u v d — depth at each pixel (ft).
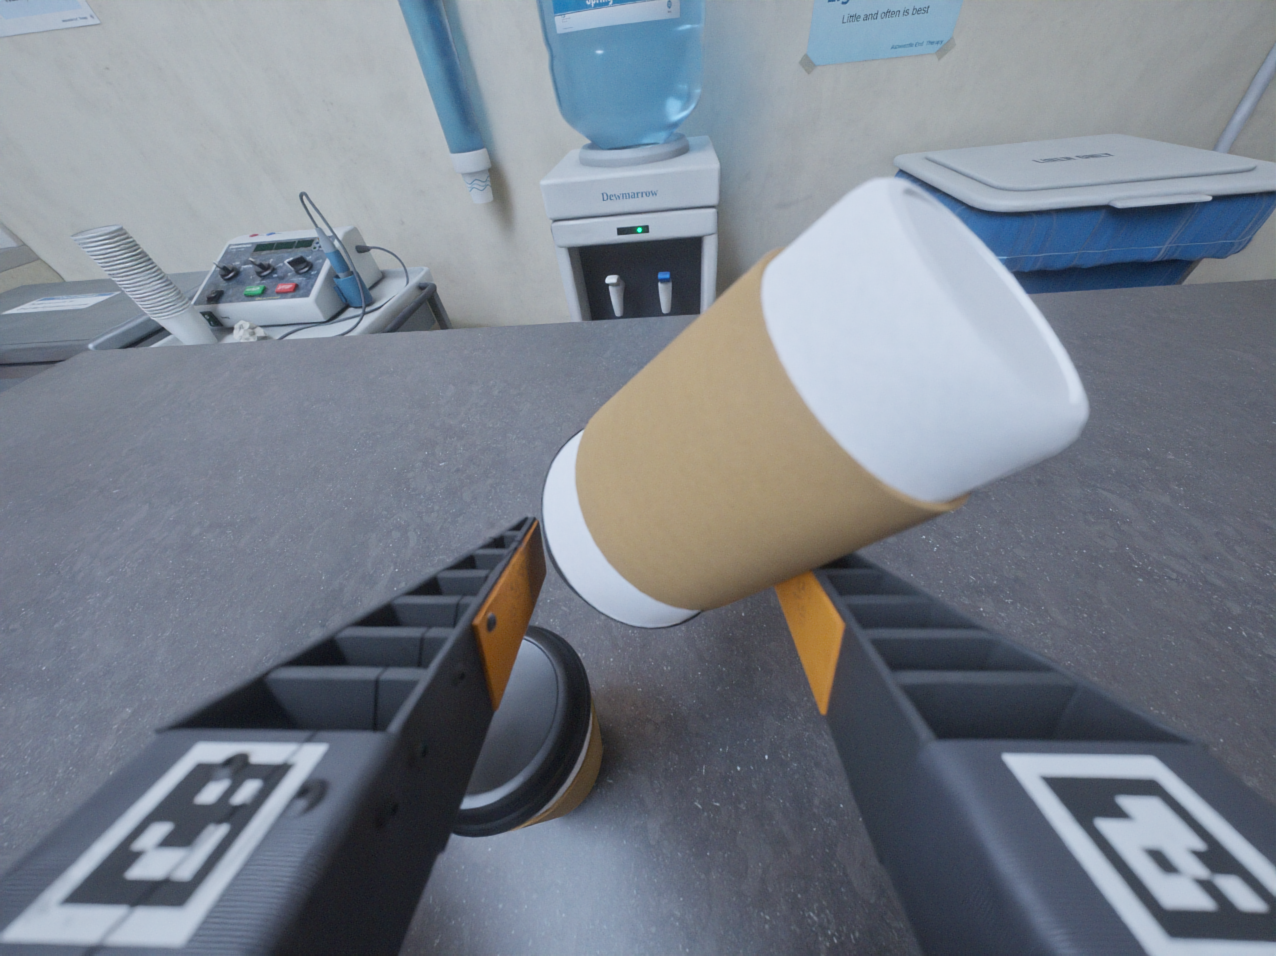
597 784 0.682
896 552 0.930
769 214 3.421
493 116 3.058
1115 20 2.565
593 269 2.906
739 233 3.536
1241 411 1.138
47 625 0.997
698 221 2.361
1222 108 2.825
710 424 0.201
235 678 0.863
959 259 0.178
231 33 2.816
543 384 1.552
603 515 0.280
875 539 0.211
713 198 2.281
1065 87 2.789
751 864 0.600
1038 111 2.882
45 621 1.005
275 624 0.943
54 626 0.993
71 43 2.898
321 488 1.254
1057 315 1.569
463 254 3.784
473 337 1.883
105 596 1.042
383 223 3.630
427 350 1.833
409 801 0.191
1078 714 0.203
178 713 0.823
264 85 3.002
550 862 0.620
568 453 0.357
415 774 0.196
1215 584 0.819
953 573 0.883
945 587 0.863
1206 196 1.924
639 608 0.328
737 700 0.750
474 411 1.468
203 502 1.257
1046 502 0.988
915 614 0.264
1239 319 1.444
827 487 0.178
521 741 0.439
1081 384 1.277
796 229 3.490
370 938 0.165
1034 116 2.902
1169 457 1.050
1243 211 2.023
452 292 4.050
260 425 1.528
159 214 3.677
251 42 2.843
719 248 3.630
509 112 3.036
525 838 0.642
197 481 1.331
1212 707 0.682
